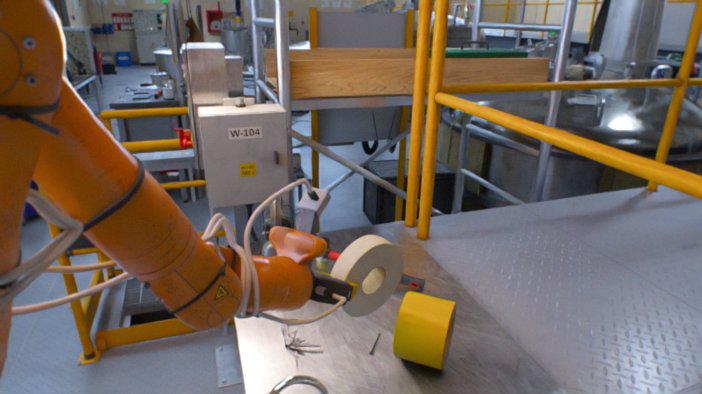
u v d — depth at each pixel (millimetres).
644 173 761
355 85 1654
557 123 3011
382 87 1692
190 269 403
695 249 1587
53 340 2113
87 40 5624
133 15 12630
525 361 940
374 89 1684
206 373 1945
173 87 3650
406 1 7214
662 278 1402
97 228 330
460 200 2781
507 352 965
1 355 299
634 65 3331
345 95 1655
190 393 1839
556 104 1931
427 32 1455
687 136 2908
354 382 879
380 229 1516
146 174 353
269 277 531
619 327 1173
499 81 1855
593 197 2043
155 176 3760
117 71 11928
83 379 1892
